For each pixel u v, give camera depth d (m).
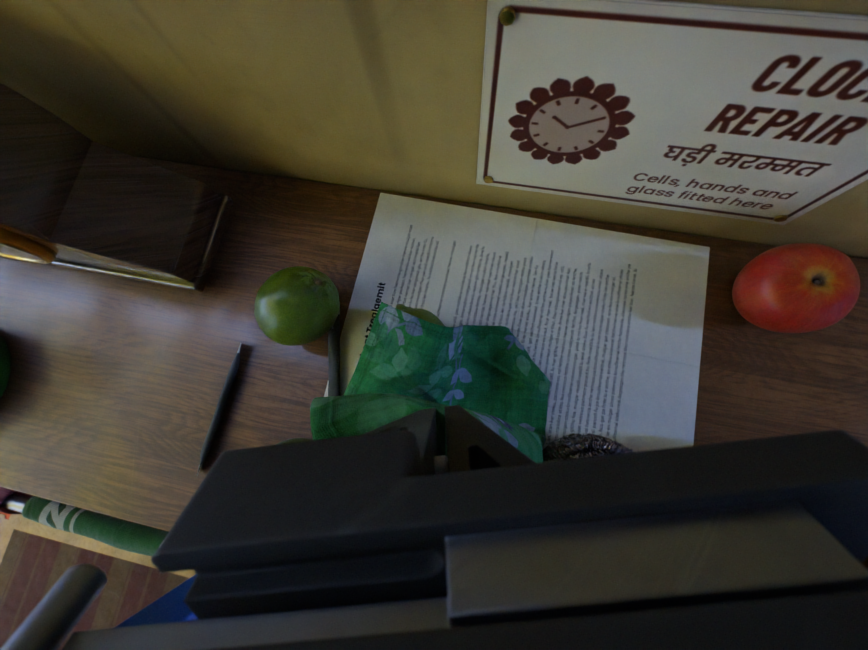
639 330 0.304
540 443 0.242
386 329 0.253
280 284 0.266
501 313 0.315
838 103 0.181
